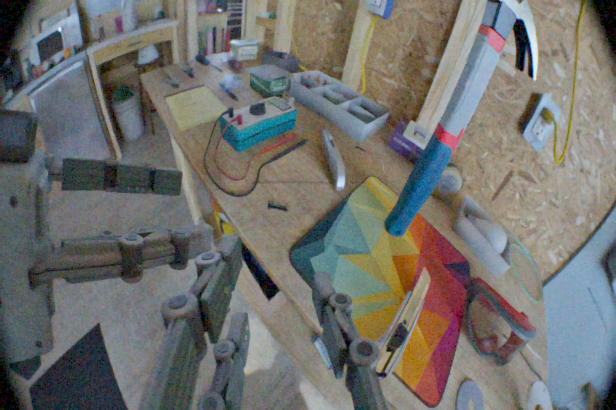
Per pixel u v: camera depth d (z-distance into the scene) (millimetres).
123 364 661
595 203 202
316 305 133
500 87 340
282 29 748
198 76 571
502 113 361
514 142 362
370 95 697
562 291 318
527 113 309
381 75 635
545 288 368
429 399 182
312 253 274
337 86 623
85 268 65
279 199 320
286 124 427
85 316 688
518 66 144
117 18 875
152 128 1635
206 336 883
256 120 371
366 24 532
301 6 702
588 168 205
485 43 132
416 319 230
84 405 442
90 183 100
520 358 217
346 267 271
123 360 672
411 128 475
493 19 114
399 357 199
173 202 1292
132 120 1464
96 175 104
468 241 348
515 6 93
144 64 1275
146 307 863
